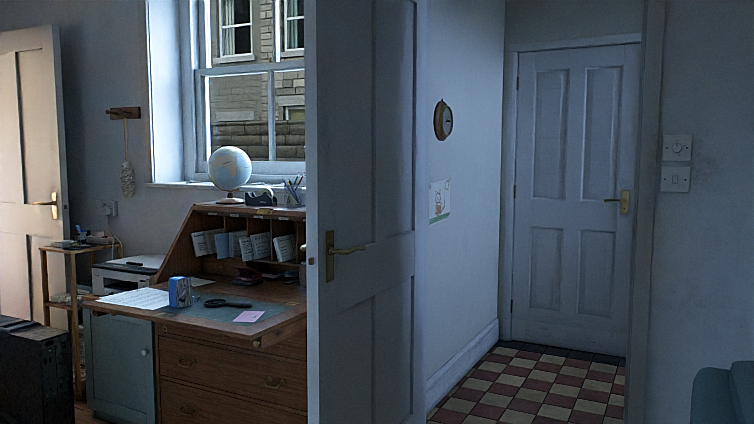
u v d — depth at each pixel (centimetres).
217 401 233.6
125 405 264.6
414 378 231.9
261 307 207.5
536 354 370.6
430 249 282.7
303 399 212.9
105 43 313.6
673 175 189.6
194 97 315.4
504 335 397.5
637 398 200.9
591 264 368.4
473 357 348.5
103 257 330.3
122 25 306.2
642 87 192.9
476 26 328.9
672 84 188.7
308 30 154.1
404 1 208.8
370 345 196.0
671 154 189.8
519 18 375.4
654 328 197.7
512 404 296.4
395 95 205.4
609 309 366.5
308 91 155.8
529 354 370.5
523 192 384.3
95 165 326.4
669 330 195.6
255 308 206.1
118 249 316.6
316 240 159.0
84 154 330.0
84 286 311.6
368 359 195.1
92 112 323.6
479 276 358.2
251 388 224.4
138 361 257.7
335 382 171.7
